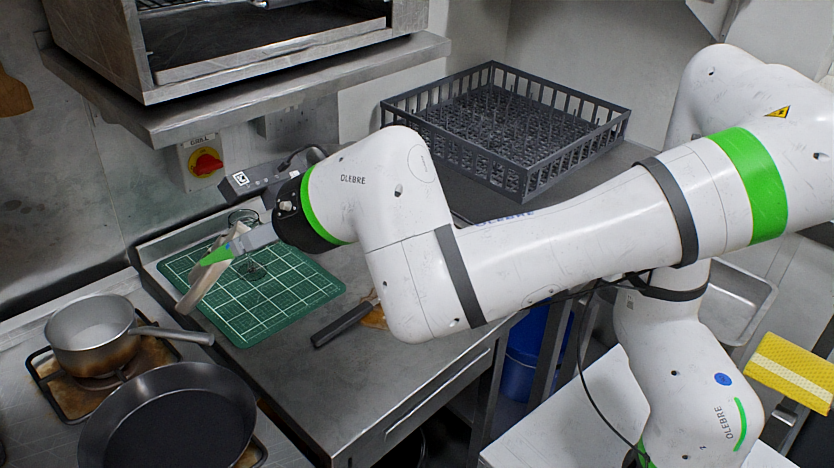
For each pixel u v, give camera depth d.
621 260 0.621
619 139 1.746
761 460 1.034
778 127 0.606
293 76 1.023
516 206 1.650
